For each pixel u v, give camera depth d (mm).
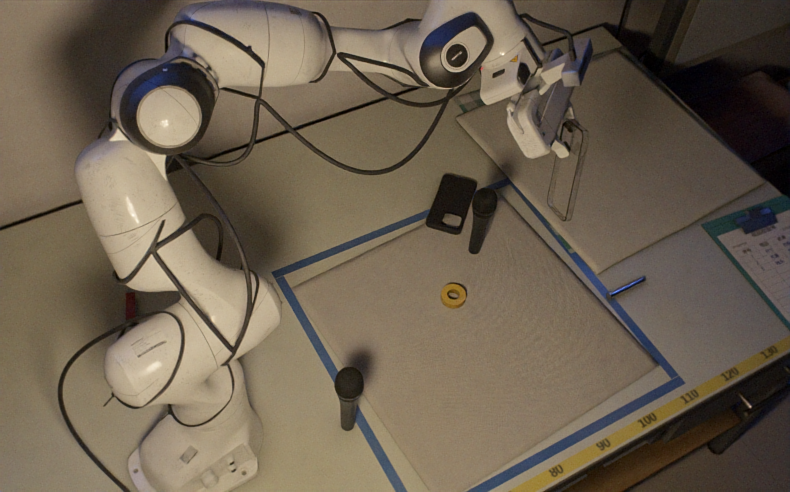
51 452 1391
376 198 1776
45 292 1582
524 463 1428
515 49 1184
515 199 1798
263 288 1167
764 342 1610
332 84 1889
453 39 1133
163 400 1122
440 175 1827
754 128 2511
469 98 1983
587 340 1587
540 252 1710
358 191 1785
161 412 1447
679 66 2344
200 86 989
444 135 1904
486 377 1525
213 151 1855
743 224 1778
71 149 1652
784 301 1668
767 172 3005
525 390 1513
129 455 1396
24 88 1498
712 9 2205
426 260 1681
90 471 1375
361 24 1799
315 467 1402
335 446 1427
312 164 1825
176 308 1135
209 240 1681
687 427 1645
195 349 1109
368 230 1721
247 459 1385
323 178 1802
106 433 1417
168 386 1095
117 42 1526
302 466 1402
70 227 1680
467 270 1672
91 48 1507
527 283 1661
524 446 1446
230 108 1786
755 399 2080
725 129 2497
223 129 1821
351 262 1666
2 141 1557
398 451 1429
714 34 2304
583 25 2204
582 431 1472
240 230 1701
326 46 1150
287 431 1439
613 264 1704
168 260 1067
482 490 1395
